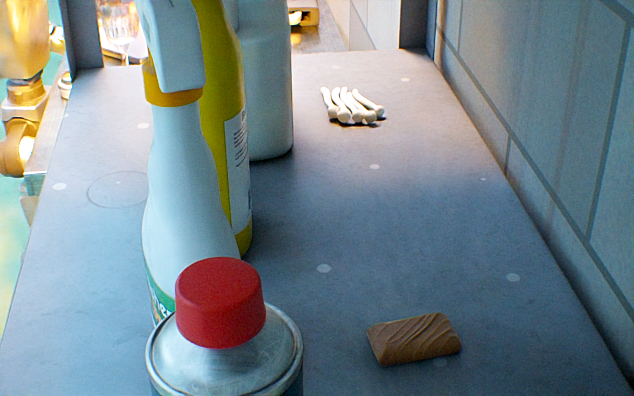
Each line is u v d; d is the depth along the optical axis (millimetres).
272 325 371
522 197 828
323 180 823
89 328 640
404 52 1097
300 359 369
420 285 681
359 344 622
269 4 814
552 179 746
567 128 703
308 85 1012
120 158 866
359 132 907
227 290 350
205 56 607
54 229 756
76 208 786
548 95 739
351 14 1796
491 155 866
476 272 695
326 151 873
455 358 607
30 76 1858
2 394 578
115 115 951
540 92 758
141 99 986
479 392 577
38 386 585
